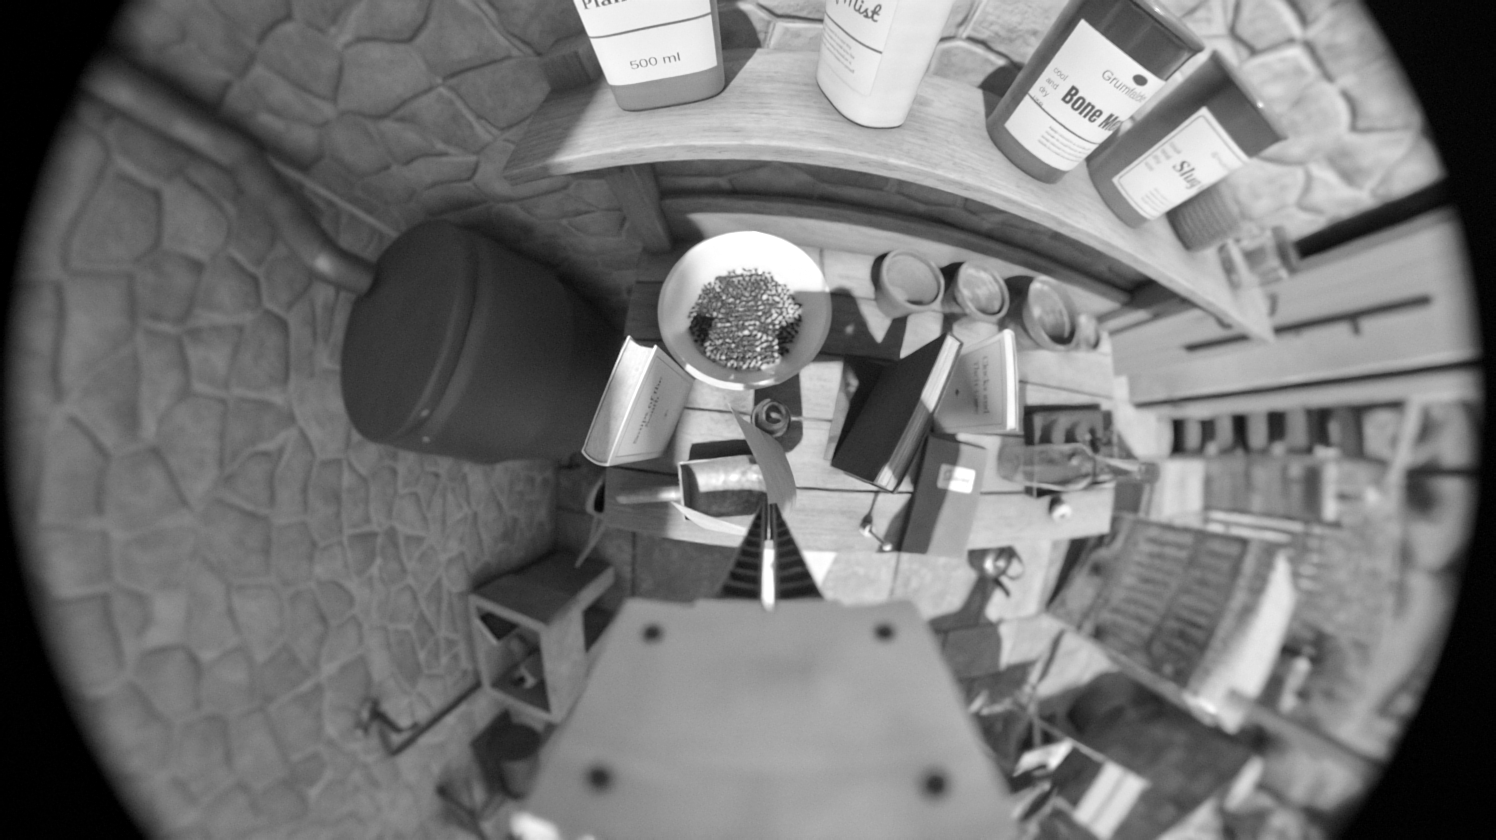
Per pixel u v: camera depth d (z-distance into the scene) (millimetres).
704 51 146
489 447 497
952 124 181
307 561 289
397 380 315
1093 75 78
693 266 495
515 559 1050
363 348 320
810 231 499
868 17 100
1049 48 89
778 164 393
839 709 53
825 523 500
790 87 190
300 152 174
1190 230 142
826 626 80
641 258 564
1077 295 458
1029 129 141
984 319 432
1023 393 504
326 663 262
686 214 480
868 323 531
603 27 115
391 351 315
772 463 281
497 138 301
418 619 547
